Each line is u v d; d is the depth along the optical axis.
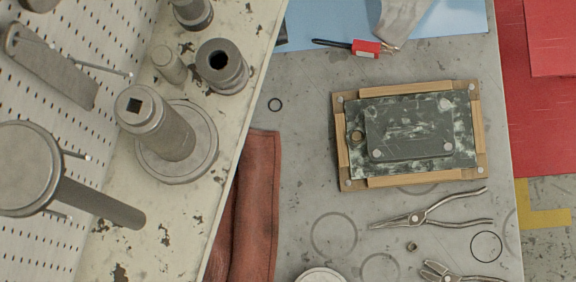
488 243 1.790
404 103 1.755
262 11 1.387
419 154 1.748
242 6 1.388
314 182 1.797
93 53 1.200
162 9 1.387
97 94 1.253
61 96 1.142
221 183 1.369
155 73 1.380
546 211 2.698
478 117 1.782
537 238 2.694
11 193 0.929
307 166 1.799
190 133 1.309
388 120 1.752
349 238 1.790
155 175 1.342
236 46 1.307
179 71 1.338
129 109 1.151
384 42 1.817
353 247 1.788
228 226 1.787
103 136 1.318
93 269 1.359
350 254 1.788
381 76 1.812
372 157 1.747
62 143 1.186
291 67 1.813
